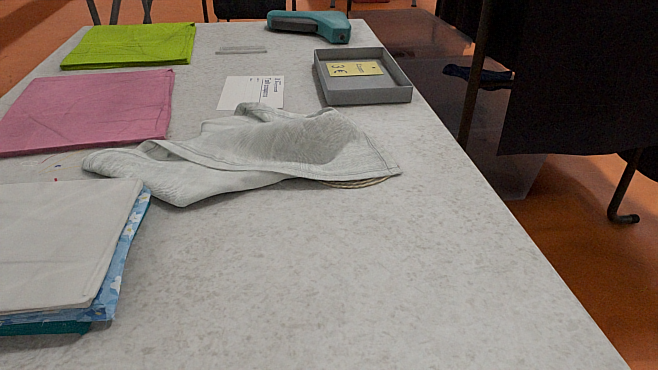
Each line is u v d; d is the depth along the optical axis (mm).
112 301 268
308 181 392
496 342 257
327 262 309
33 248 280
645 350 965
